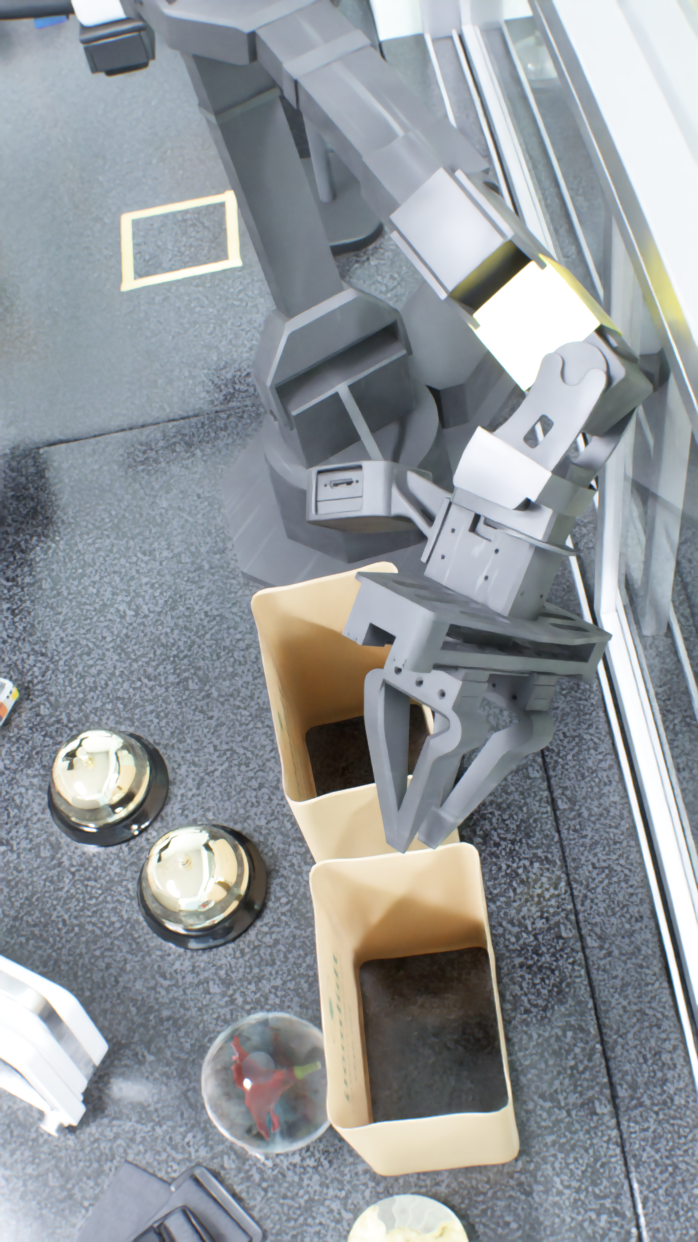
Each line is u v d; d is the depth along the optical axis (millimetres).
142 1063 752
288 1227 691
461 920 723
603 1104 704
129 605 929
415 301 975
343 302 795
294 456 873
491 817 806
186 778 849
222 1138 722
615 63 512
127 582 940
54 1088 681
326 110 554
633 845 784
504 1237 673
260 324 1061
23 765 871
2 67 1341
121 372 1054
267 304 1073
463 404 944
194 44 584
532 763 822
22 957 797
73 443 1020
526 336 509
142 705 883
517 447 510
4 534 980
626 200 487
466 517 540
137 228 1151
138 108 1255
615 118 493
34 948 800
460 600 525
